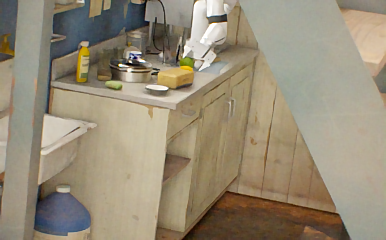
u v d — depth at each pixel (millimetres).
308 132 2214
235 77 5553
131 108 4467
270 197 6090
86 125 4035
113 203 4577
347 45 2156
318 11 2158
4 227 2455
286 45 2190
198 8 5299
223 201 5992
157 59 5275
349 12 2859
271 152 6035
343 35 2154
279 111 5975
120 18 5291
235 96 5620
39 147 2443
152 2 5521
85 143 4557
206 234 5436
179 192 5036
